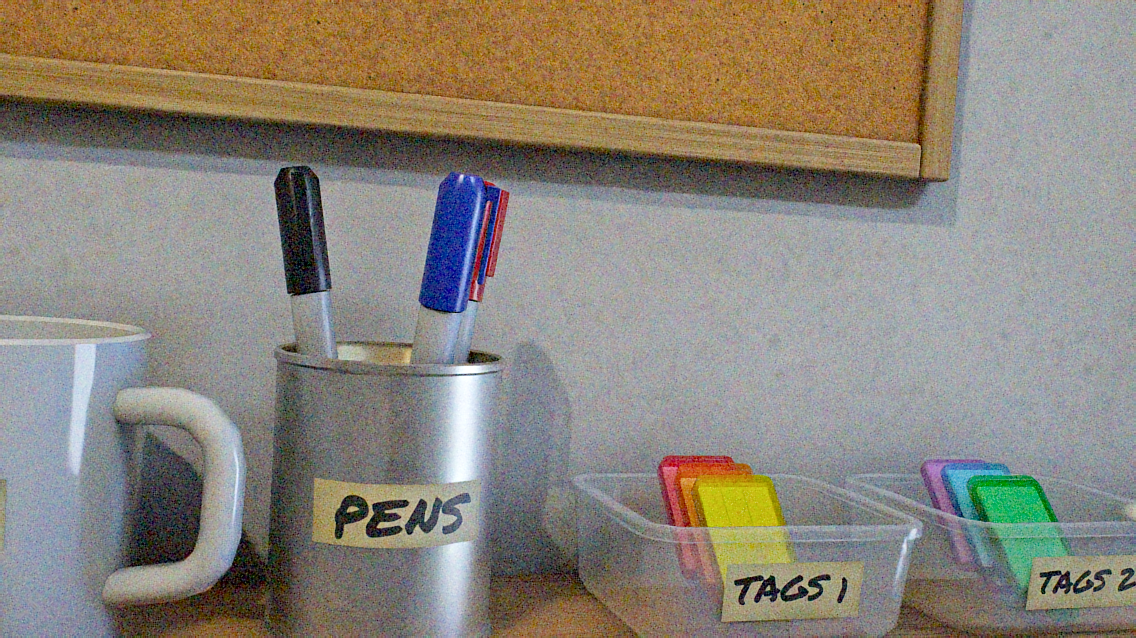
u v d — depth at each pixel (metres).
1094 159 0.521
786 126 0.465
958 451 0.512
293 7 0.407
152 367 0.411
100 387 0.324
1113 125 0.522
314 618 0.351
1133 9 0.521
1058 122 0.514
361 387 0.344
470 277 0.350
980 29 0.499
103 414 0.327
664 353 0.467
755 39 0.459
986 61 0.501
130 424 0.335
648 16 0.445
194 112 0.396
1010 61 0.504
